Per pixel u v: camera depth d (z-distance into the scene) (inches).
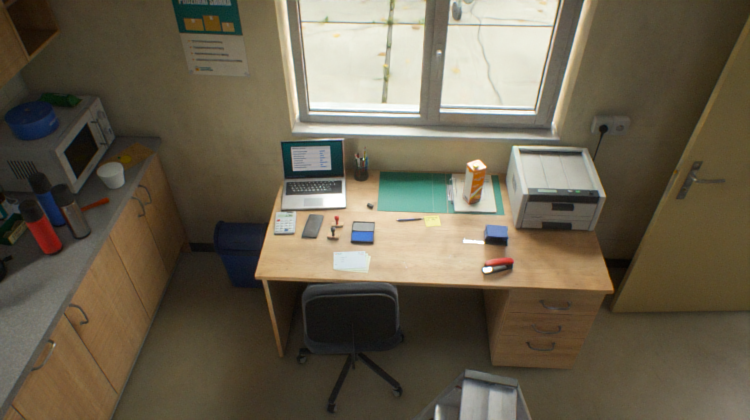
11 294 85.59
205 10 96.62
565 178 103.88
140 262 112.94
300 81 108.75
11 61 87.97
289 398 111.32
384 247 101.87
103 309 99.25
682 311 126.80
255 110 110.56
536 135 111.56
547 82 105.00
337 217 104.12
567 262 99.01
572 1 94.15
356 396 111.59
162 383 113.85
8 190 102.62
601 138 107.46
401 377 114.68
